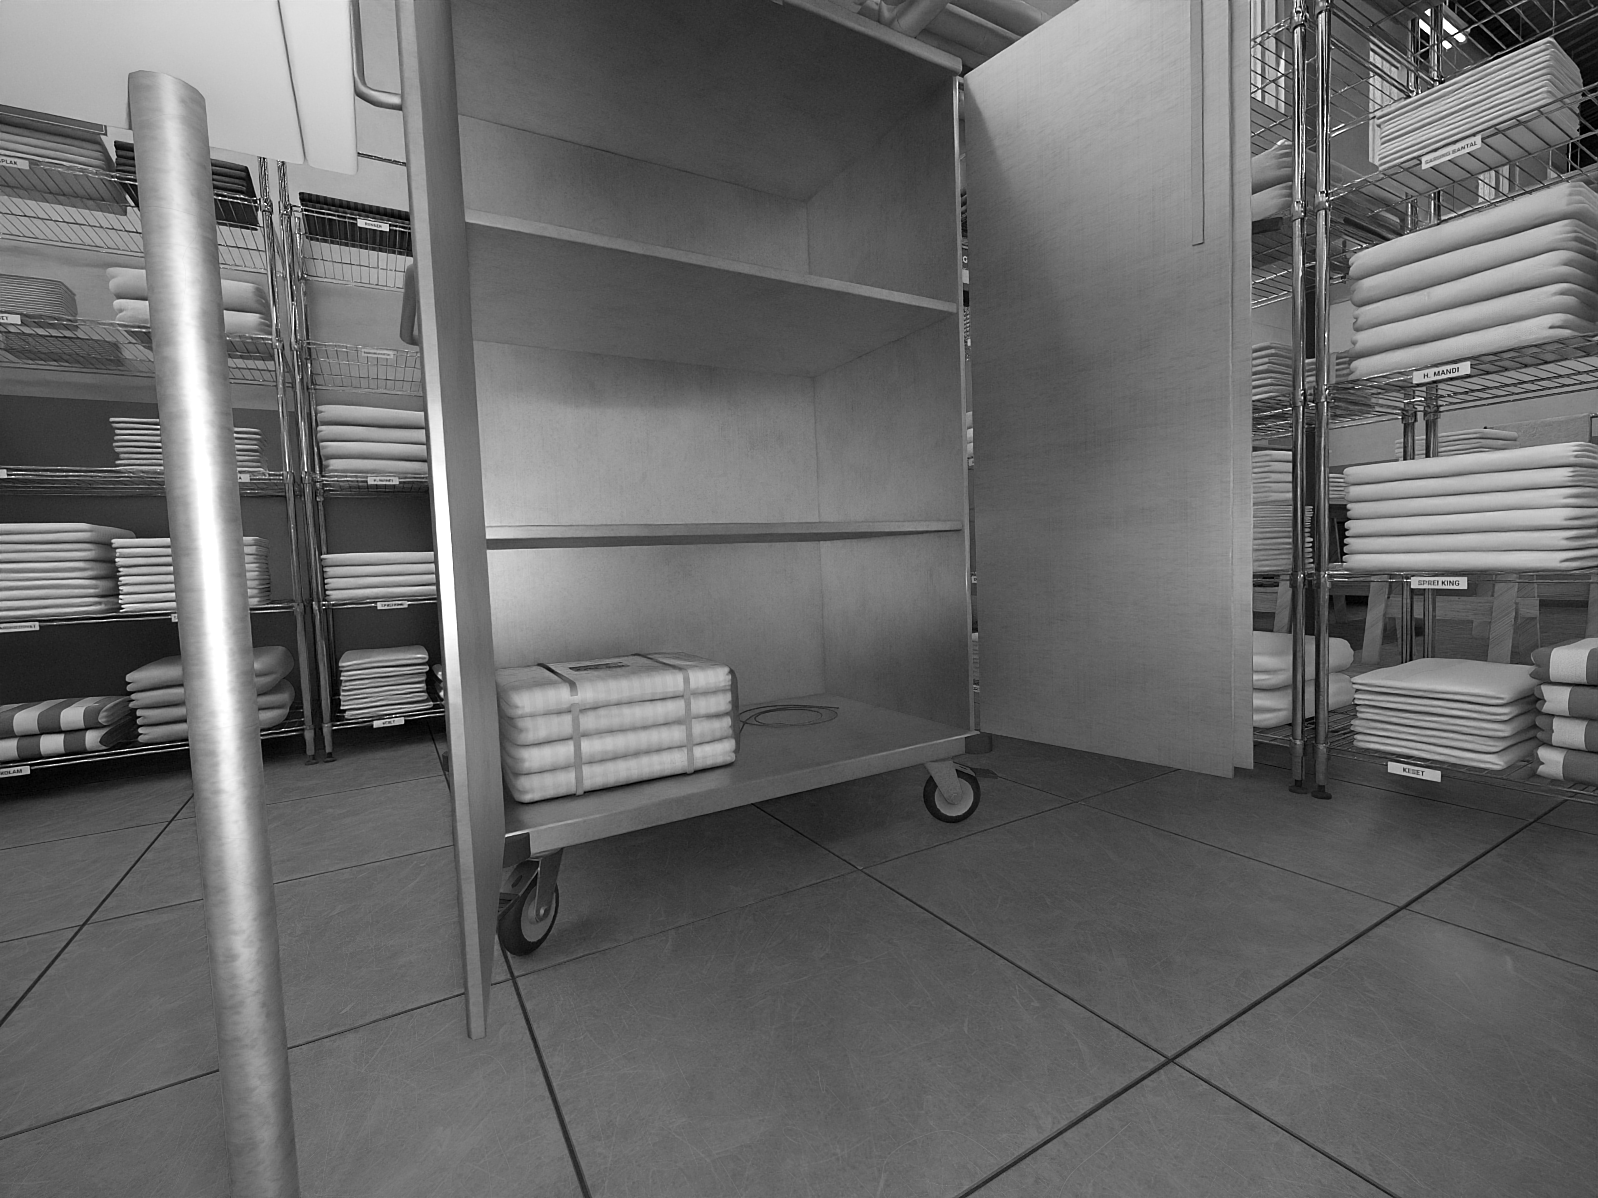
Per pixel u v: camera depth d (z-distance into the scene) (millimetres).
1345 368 1847
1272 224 1060
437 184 612
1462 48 7976
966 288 4328
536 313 1355
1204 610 1130
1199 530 1128
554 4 1197
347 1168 697
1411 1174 643
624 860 1397
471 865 561
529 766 1129
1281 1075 768
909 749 1391
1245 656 1103
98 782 2105
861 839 1454
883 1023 880
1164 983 937
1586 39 8332
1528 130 1295
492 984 999
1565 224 1233
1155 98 1133
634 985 980
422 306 533
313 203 2192
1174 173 1119
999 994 928
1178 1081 766
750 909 1181
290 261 2144
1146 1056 805
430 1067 834
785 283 1257
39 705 2024
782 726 1603
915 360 1567
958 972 980
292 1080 822
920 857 1356
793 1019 895
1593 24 8111
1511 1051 790
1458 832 1371
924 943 1057
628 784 1225
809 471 1927
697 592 1773
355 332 2753
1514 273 1278
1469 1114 707
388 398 2816
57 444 2343
